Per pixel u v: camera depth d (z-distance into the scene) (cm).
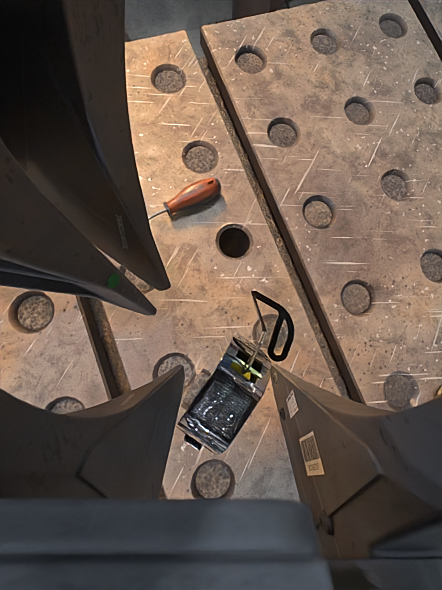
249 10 112.1
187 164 30.3
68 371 25.1
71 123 5.2
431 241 31.3
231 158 30.5
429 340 29.3
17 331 25.2
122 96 5.7
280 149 31.3
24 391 24.5
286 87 32.8
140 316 26.6
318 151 31.8
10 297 25.7
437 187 32.6
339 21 35.3
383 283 29.8
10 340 25.0
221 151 30.5
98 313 29.9
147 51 31.6
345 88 33.7
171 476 24.5
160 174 29.3
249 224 29.4
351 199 31.2
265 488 25.2
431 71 35.5
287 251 33.3
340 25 35.2
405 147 33.1
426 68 35.5
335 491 6.4
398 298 29.7
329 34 35.2
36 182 8.1
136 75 31.0
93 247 6.6
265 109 32.0
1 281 8.4
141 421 7.6
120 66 5.2
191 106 31.0
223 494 25.3
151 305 10.8
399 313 29.4
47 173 7.3
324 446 6.9
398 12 36.6
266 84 32.6
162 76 31.6
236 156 30.6
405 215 31.5
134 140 29.6
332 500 6.6
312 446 7.8
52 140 6.0
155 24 126.6
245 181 30.2
